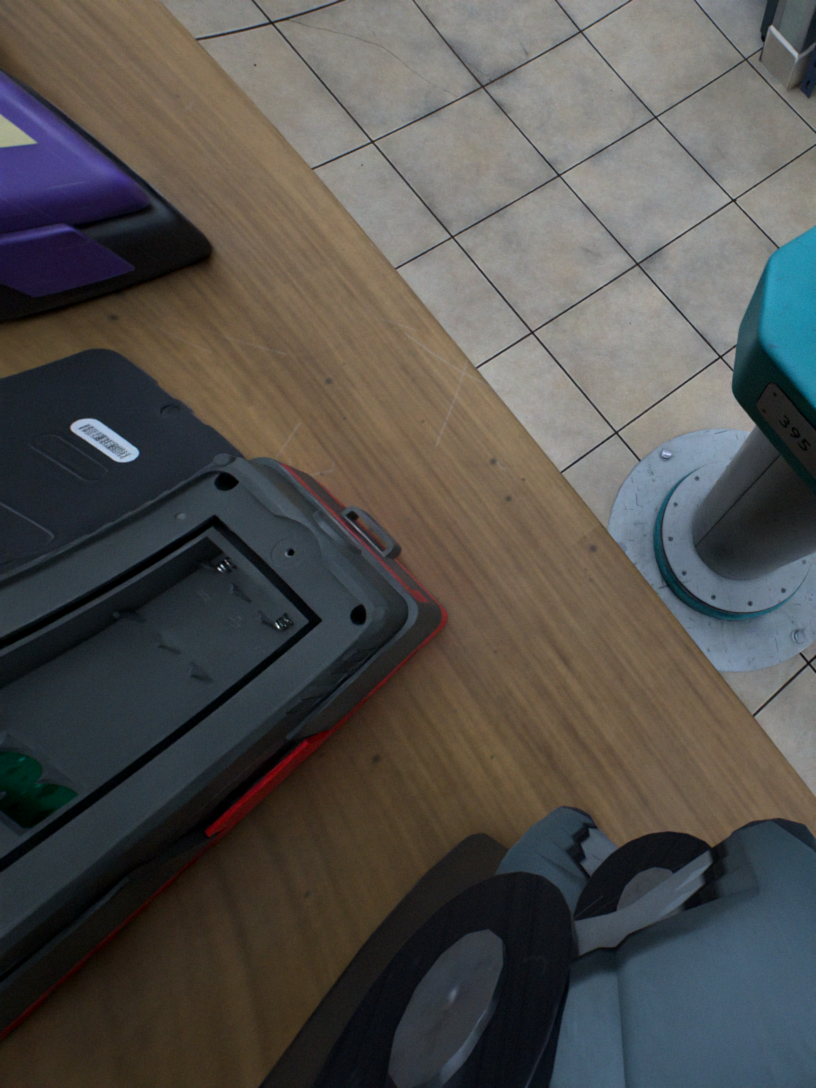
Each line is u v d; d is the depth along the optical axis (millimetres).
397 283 351
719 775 287
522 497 319
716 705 296
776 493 598
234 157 365
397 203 1391
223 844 270
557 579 308
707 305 1377
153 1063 257
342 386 330
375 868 269
